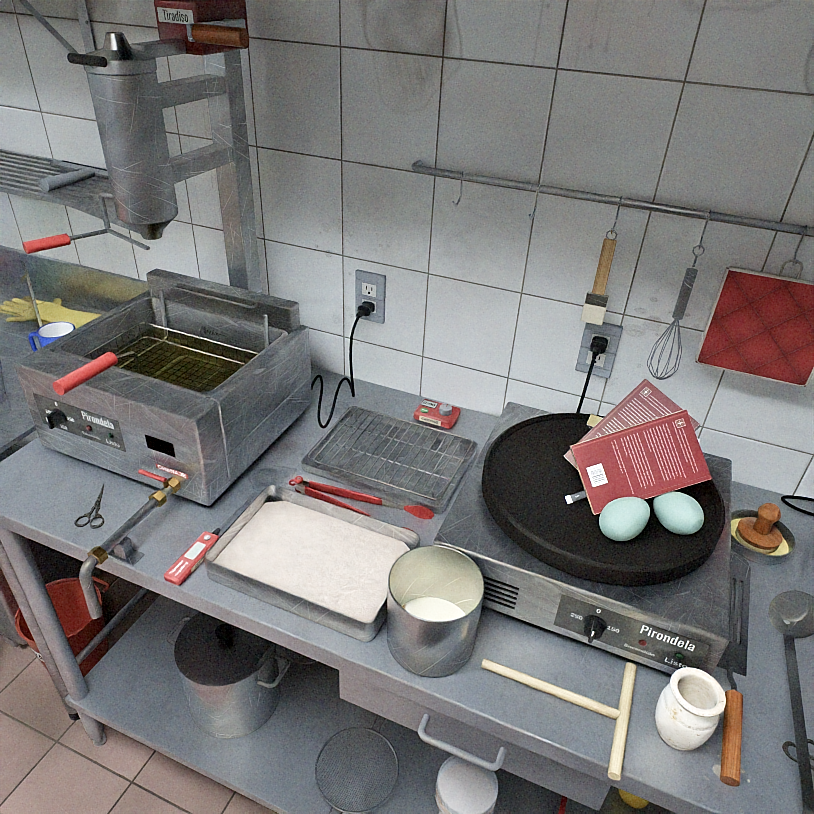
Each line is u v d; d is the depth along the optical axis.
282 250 1.474
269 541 1.101
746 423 1.254
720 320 1.103
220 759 1.487
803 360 1.083
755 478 1.306
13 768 1.661
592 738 0.867
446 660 0.906
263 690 1.489
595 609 0.918
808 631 1.008
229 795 1.631
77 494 1.204
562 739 0.864
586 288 1.241
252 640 1.480
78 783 1.639
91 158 1.554
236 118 1.226
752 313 1.077
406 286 1.395
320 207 1.378
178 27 1.067
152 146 1.022
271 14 1.207
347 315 1.496
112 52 0.951
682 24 0.973
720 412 1.264
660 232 1.137
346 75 1.211
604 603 0.906
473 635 0.917
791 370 1.100
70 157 1.579
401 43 1.144
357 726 1.564
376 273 1.404
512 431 1.156
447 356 1.446
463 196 1.243
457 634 0.877
